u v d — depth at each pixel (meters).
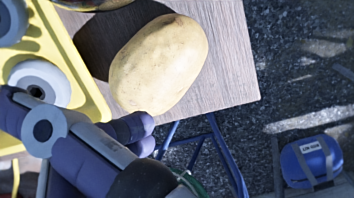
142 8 0.268
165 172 0.087
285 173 1.305
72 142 0.089
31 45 0.285
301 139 1.351
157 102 0.238
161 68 0.226
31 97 0.104
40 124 0.092
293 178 1.276
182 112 0.330
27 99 0.101
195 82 0.309
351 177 1.314
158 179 0.083
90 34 0.282
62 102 0.295
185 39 0.226
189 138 1.347
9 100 0.100
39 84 0.285
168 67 0.226
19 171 1.459
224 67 0.299
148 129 0.154
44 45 0.285
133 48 0.233
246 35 0.281
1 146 0.328
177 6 0.267
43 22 0.272
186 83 0.243
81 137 0.090
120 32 0.280
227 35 0.281
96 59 0.296
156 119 0.335
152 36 0.227
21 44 0.284
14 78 0.281
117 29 0.279
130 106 0.242
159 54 0.226
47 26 0.275
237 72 0.302
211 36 0.282
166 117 0.334
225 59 0.295
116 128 0.139
